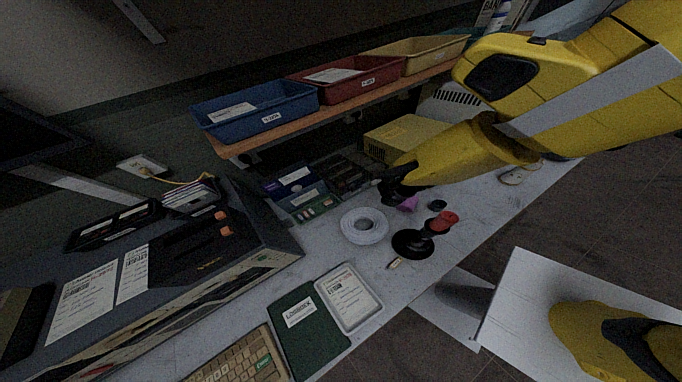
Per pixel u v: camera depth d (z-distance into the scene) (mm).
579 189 1299
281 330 420
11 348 258
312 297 458
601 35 76
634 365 254
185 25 311
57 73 279
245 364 381
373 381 801
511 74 91
